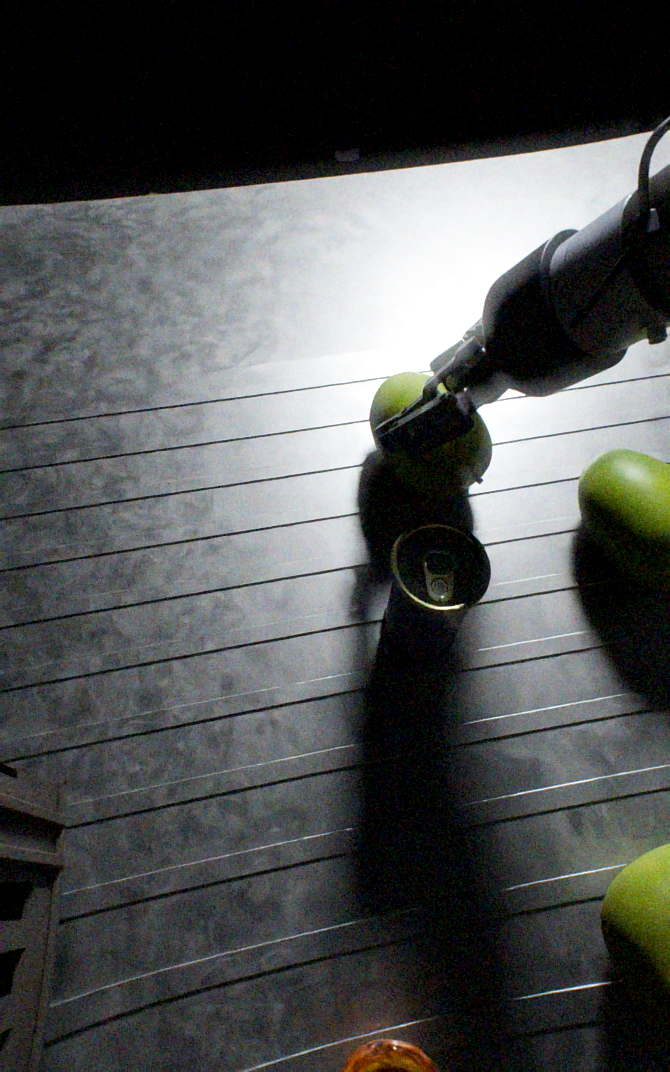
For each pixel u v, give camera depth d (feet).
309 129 7.297
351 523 1.567
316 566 1.500
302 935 1.130
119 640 1.407
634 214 0.896
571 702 1.346
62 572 1.492
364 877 1.178
